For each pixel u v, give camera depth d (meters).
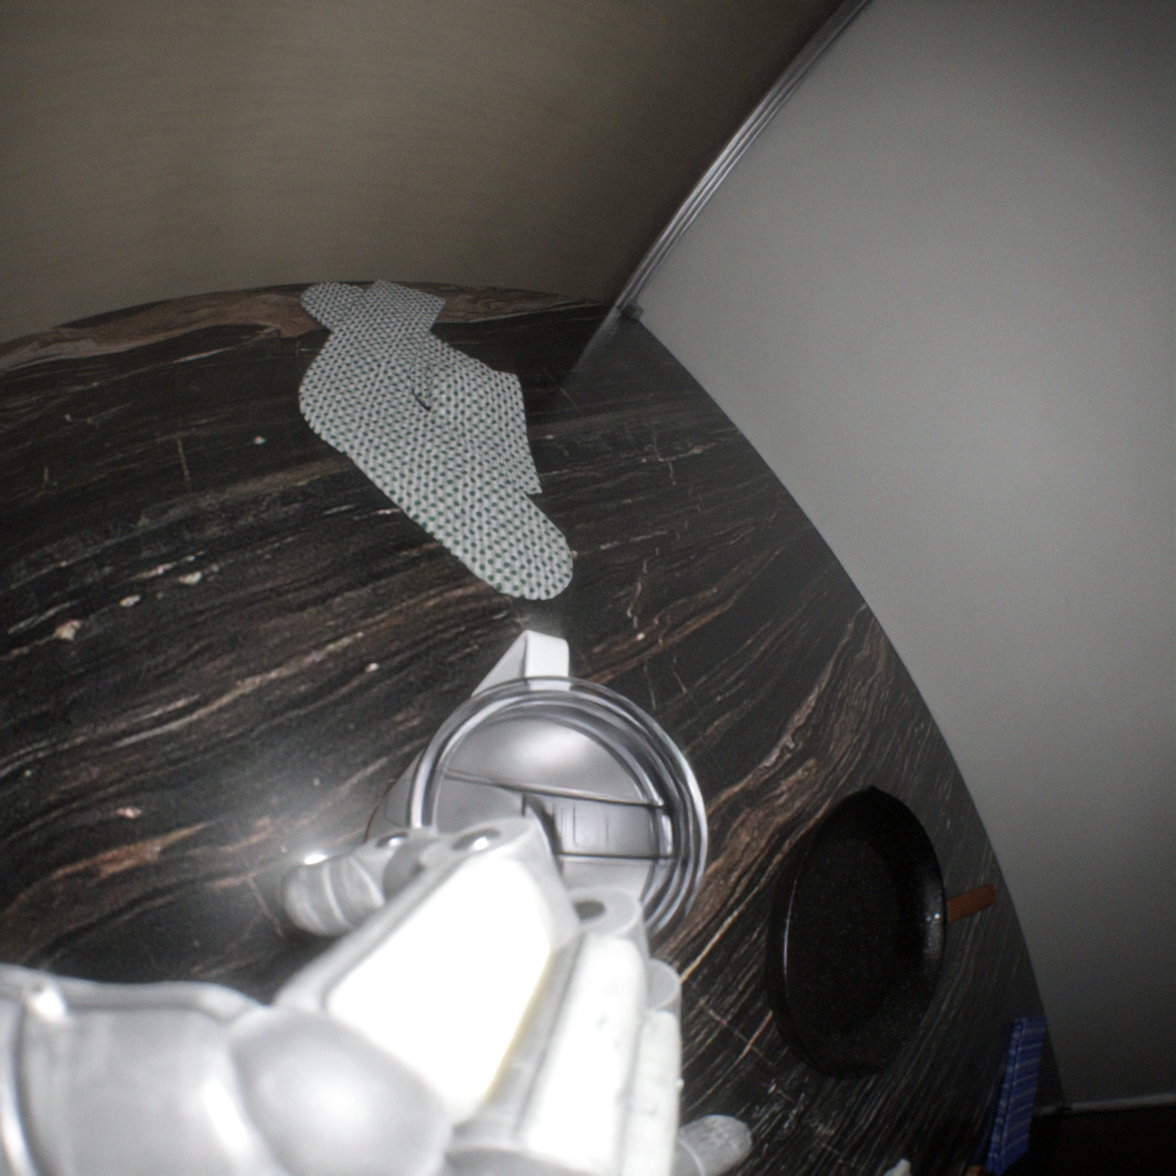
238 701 0.206
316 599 0.254
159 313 0.291
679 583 0.393
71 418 0.212
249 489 0.265
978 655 0.437
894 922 0.299
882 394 0.458
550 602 0.326
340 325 0.365
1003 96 0.194
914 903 0.310
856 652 0.469
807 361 0.511
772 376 0.548
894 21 0.221
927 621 0.480
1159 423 0.219
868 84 0.300
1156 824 0.241
